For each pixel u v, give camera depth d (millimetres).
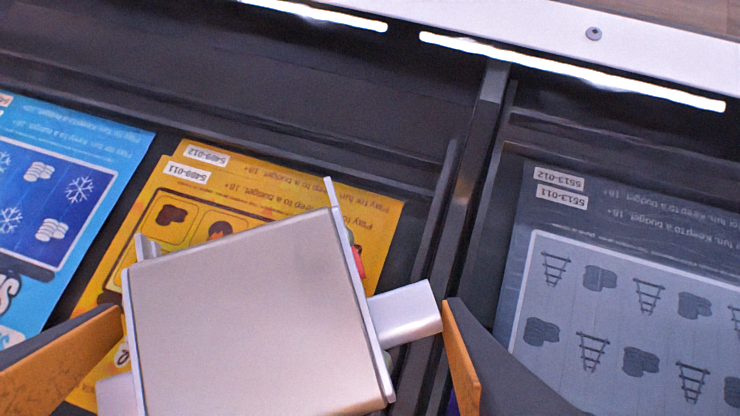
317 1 163
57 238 185
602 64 149
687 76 145
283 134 207
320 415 90
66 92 220
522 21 155
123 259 181
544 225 182
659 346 162
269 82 222
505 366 78
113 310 115
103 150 203
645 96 172
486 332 93
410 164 196
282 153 194
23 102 215
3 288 177
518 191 193
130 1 215
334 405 91
